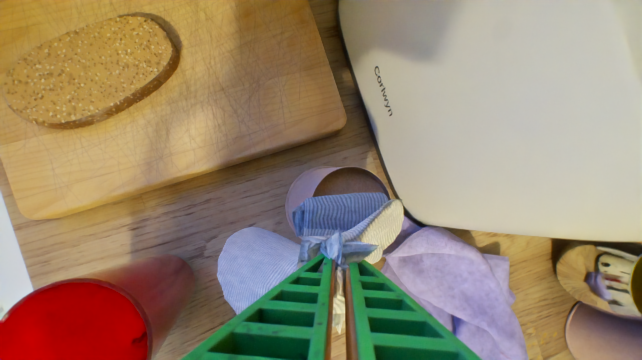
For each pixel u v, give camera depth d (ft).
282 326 0.173
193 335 0.757
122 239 0.736
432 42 0.487
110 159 0.676
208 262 0.774
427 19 0.481
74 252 0.714
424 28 0.495
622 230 0.353
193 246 0.768
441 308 0.854
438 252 0.818
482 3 0.380
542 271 0.981
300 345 0.165
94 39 0.642
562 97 0.330
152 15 0.710
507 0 0.350
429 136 0.581
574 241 0.960
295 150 0.835
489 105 0.421
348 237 0.332
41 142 0.650
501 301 0.844
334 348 0.828
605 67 0.291
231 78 0.739
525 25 0.340
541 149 0.373
